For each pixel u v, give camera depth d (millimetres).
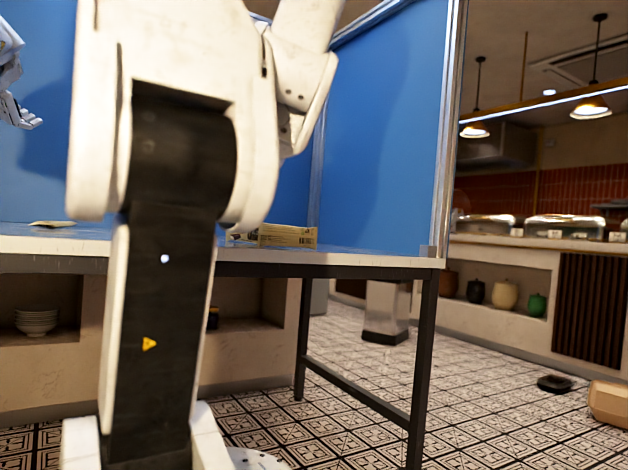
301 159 1901
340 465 1412
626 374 2403
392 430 1703
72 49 1418
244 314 2224
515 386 2361
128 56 435
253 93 495
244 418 1705
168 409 535
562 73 3959
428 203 1345
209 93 480
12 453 1327
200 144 456
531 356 2908
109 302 514
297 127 622
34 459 1305
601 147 5163
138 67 440
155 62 450
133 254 462
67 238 754
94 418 560
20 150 1362
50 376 1516
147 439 531
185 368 532
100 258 793
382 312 3087
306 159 1914
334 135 1847
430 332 1269
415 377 1288
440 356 2872
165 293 491
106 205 443
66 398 1549
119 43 431
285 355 2053
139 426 521
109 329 500
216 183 472
